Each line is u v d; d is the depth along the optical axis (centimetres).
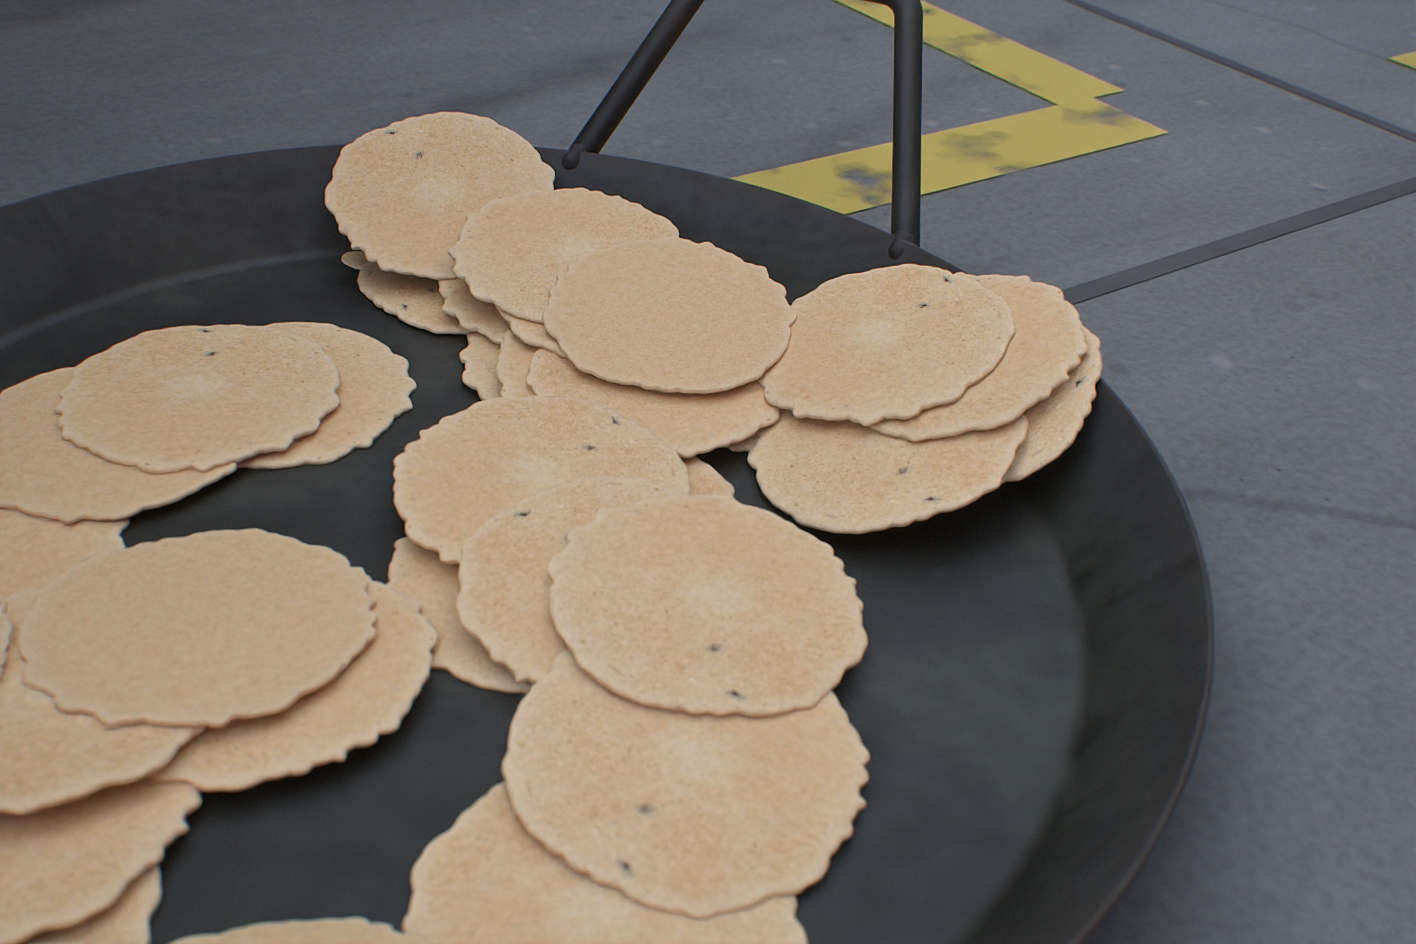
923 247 55.3
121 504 37.2
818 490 39.5
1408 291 55.4
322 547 36.4
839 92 68.6
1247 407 47.2
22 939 26.2
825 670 33.3
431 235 48.1
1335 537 41.5
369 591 35.2
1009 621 36.7
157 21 69.4
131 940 26.8
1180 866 30.9
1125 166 63.7
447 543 36.1
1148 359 49.3
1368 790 33.2
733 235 50.3
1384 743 34.5
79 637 32.2
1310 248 58.0
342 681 32.3
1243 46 79.7
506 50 69.8
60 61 64.1
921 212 57.9
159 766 29.1
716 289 45.7
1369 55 80.2
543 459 39.2
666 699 31.8
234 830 29.4
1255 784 33.1
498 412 40.8
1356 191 63.4
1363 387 48.9
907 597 37.1
